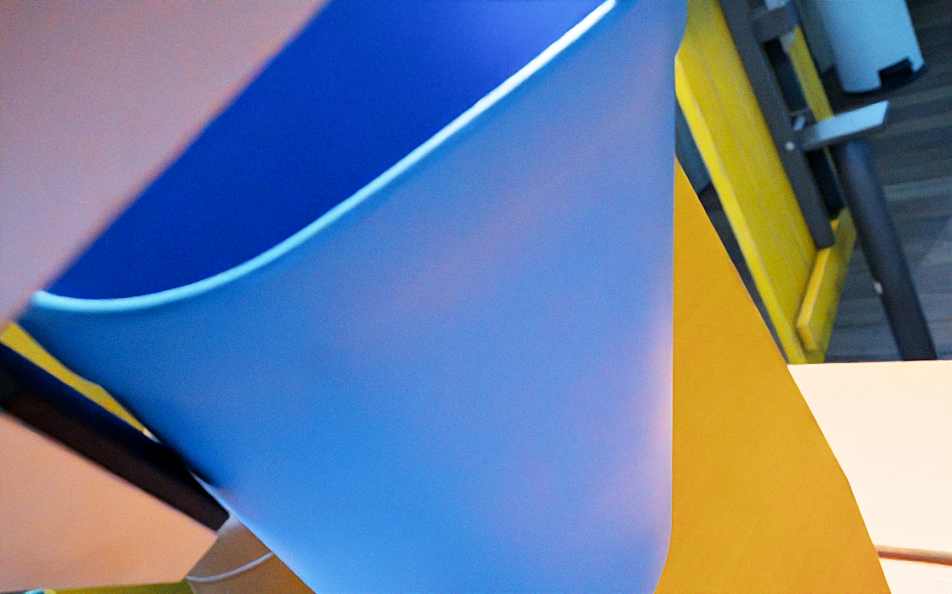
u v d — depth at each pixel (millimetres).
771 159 1652
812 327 1546
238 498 94
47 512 77
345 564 104
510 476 101
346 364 78
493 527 105
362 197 69
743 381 268
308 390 78
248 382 74
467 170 73
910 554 382
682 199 257
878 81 4126
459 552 105
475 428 93
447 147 71
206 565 363
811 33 4631
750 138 1589
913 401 462
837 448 454
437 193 72
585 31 75
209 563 362
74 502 79
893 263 1762
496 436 96
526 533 110
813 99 1970
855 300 2678
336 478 88
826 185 1836
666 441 128
